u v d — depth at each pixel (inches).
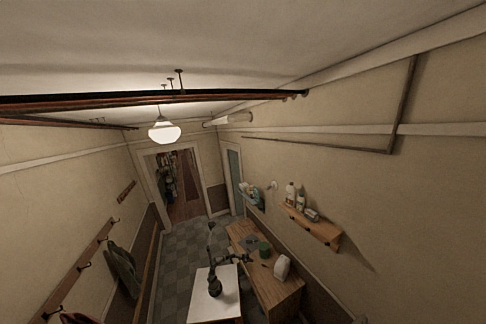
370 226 27.41
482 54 13.18
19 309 23.54
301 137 39.26
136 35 12.75
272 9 11.60
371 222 27.09
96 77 19.94
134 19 10.89
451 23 13.80
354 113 25.63
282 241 62.35
